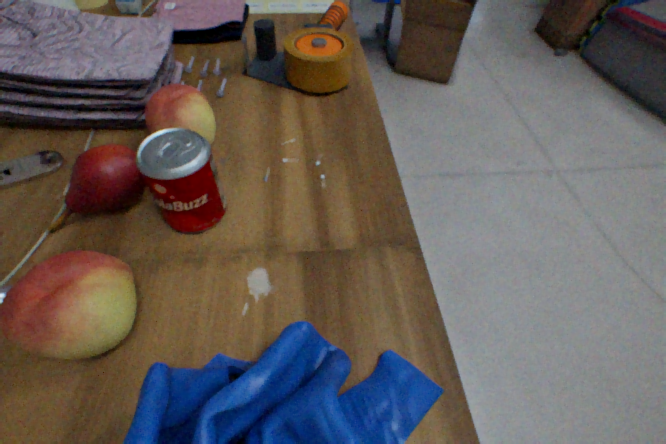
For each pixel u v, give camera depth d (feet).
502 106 6.406
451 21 5.891
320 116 1.679
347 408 0.875
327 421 0.646
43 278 0.835
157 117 1.294
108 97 1.457
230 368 0.764
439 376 0.962
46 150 1.461
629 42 6.761
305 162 1.478
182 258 1.166
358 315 1.063
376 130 1.628
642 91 6.486
